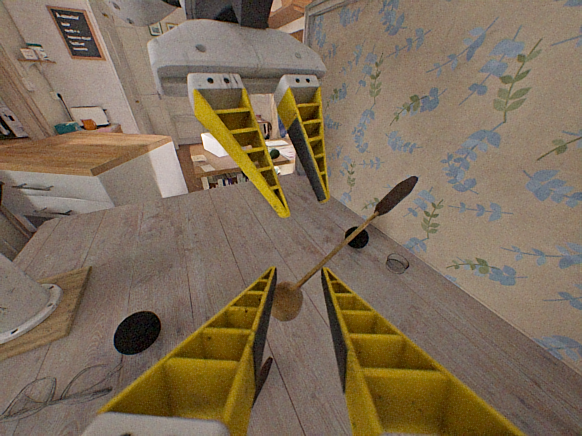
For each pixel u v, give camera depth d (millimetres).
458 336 390
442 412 64
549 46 287
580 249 309
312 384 321
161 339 368
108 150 1093
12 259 1067
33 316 371
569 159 297
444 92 414
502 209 380
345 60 615
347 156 713
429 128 457
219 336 84
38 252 531
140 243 574
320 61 186
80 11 1542
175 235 609
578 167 292
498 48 332
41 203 1052
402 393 64
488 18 333
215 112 134
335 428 280
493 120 360
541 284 358
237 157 149
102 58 1731
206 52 135
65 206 1047
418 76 449
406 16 439
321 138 174
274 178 149
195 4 153
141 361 338
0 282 324
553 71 290
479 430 54
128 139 1289
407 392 64
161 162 1326
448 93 409
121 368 329
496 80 344
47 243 560
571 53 273
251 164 141
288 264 529
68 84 1734
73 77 1725
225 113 137
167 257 534
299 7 1373
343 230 658
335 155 769
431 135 457
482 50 349
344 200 789
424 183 498
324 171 171
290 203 790
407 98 482
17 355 337
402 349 79
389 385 64
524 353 368
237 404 58
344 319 96
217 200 790
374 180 634
